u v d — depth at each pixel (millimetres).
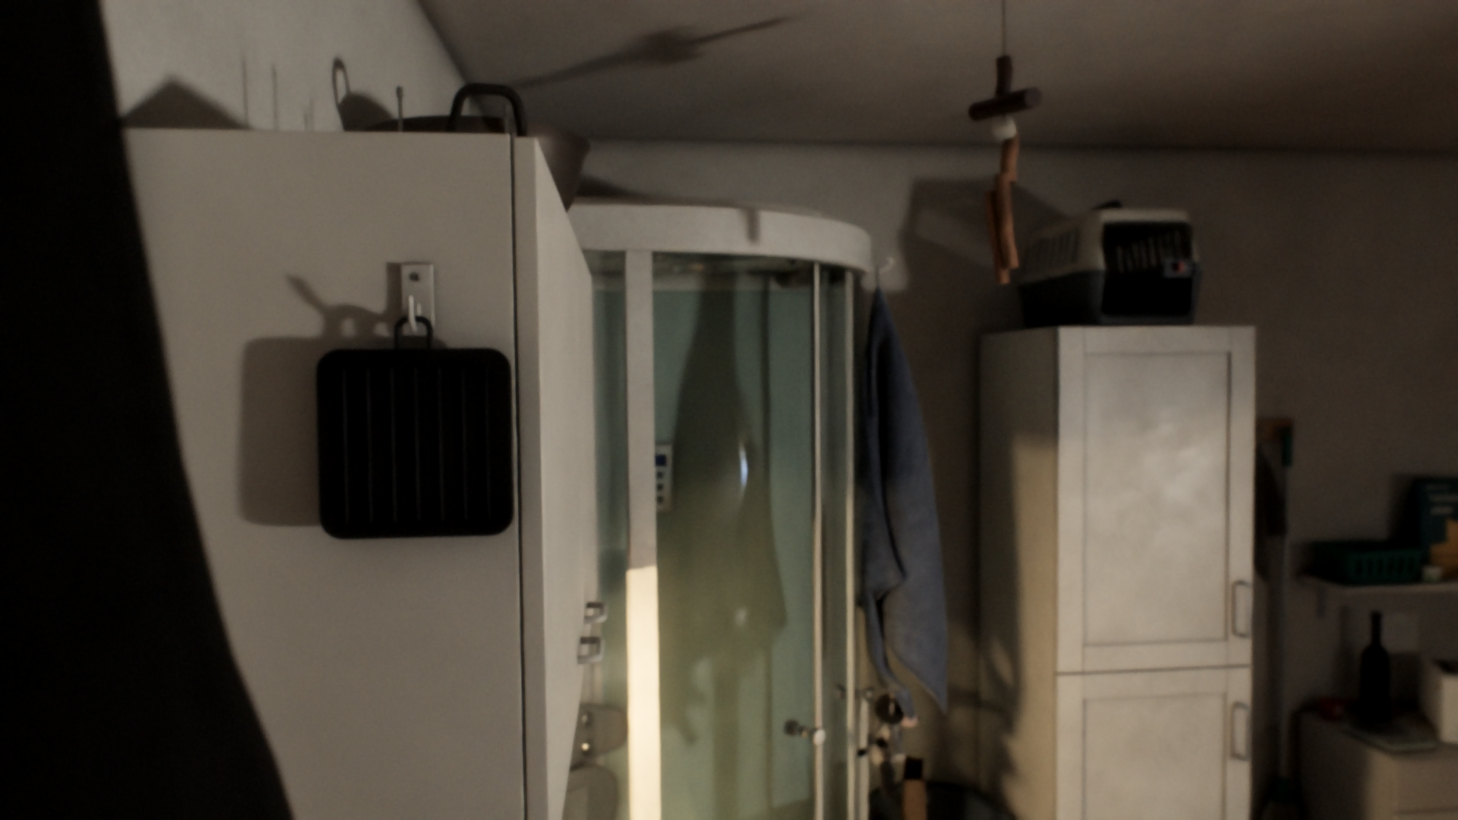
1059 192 2820
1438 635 3007
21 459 252
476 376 677
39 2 283
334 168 680
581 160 1312
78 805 252
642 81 2149
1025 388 2471
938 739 2851
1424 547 2867
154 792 282
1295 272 2908
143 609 288
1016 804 2572
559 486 861
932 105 2369
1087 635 2324
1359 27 1856
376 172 683
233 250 675
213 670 331
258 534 685
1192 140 2763
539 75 2098
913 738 2843
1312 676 2968
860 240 2108
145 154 667
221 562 683
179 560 318
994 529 2698
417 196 687
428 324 673
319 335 684
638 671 1821
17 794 237
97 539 274
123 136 329
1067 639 2310
